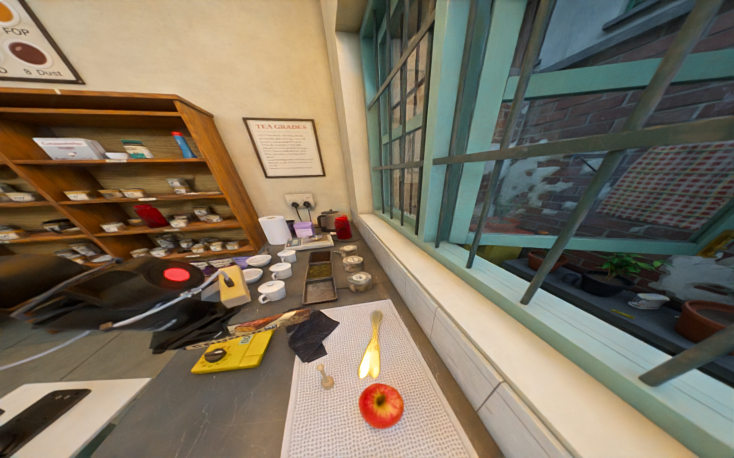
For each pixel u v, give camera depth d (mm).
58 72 858
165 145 1073
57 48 818
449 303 369
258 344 433
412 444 277
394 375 372
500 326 312
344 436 288
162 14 834
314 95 1093
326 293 637
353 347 435
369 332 475
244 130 1115
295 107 1105
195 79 962
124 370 1040
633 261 908
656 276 980
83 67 869
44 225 1094
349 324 502
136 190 987
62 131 961
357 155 1010
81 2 778
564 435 183
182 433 298
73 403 344
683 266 893
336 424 302
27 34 789
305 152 1236
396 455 267
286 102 1084
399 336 460
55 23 792
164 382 374
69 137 977
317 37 969
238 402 337
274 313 553
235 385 365
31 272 171
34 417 324
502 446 264
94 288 176
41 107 841
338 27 726
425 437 284
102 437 358
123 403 347
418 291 449
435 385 353
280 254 842
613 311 941
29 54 816
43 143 840
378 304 574
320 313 499
